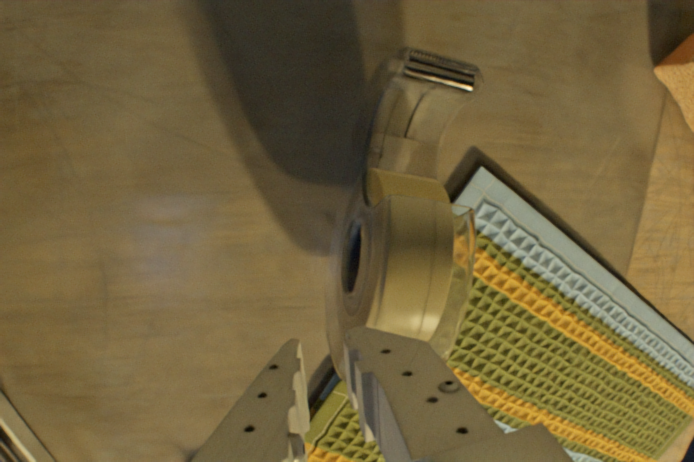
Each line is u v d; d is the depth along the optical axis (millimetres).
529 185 250
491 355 292
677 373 364
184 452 265
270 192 212
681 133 261
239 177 204
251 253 223
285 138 202
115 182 186
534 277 273
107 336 218
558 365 313
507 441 67
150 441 255
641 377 352
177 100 179
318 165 213
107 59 161
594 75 229
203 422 260
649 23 221
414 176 179
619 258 293
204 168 197
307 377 267
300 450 85
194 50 172
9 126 158
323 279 242
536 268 271
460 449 65
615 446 384
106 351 222
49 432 231
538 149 241
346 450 291
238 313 236
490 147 234
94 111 169
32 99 157
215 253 218
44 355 211
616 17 215
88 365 222
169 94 177
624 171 263
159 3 157
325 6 179
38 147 167
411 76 153
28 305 196
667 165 269
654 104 247
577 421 349
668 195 281
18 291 192
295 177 213
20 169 168
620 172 262
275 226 221
